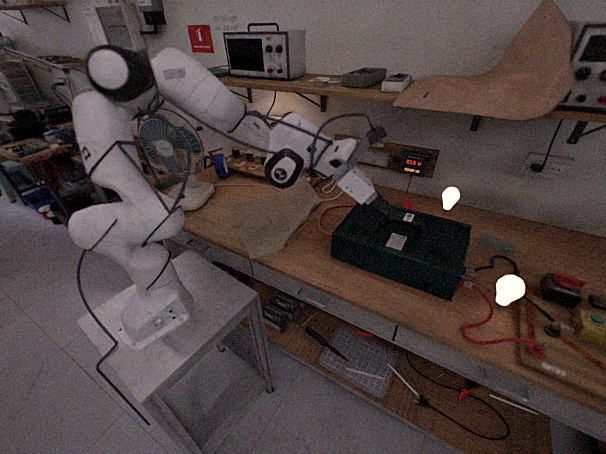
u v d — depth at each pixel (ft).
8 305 5.921
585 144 2.927
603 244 3.145
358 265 2.927
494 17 2.784
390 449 3.772
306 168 4.704
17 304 5.936
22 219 8.565
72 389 4.515
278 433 3.955
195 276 3.298
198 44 4.774
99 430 4.047
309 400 4.284
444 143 3.616
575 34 2.058
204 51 4.786
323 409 4.180
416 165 3.771
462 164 3.636
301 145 2.140
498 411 3.522
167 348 2.579
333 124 4.275
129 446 3.883
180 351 2.552
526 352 2.129
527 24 2.446
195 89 1.995
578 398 1.914
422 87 2.886
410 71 3.393
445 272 2.419
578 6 2.479
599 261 2.936
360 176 2.293
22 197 8.866
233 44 3.605
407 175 4.094
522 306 2.460
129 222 2.138
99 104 1.967
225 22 4.314
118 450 3.850
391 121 3.812
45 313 5.728
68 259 7.035
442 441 3.336
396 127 3.820
